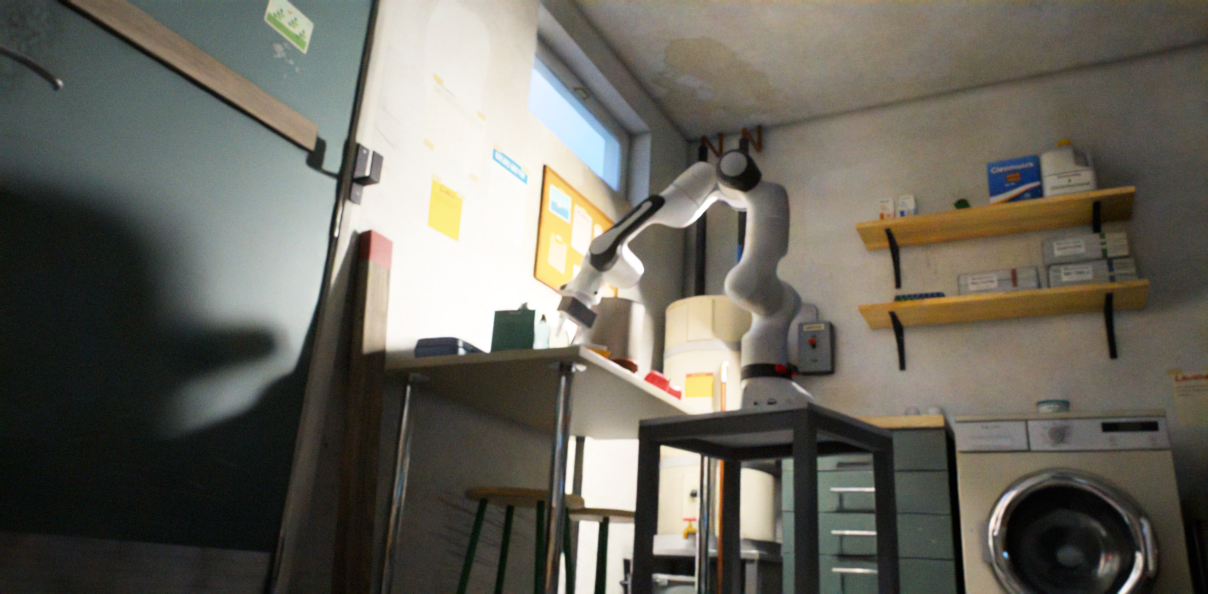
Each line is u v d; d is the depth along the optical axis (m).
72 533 1.477
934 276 3.596
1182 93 3.368
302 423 1.951
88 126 1.571
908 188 3.770
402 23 2.412
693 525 3.225
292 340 1.951
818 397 3.665
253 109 1.892
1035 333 3.344
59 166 1.517
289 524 1.878
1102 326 3.242
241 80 1.870
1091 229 3.368
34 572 1.415
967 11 3.293
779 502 3.602
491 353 1.997
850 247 3.809
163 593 1.613
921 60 3.606
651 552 1.979
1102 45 3.436
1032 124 3.604
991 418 2.786
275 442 1.881
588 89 3.667
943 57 3.576
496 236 2.733
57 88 1.477
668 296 3.960
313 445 1.956
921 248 3.659
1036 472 2.682
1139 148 3.379
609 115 3.834
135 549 1.573
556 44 3.376
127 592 1.552
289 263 1.965
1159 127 3.368
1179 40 3.377
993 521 2.654
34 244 1.466
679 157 4.260
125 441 1.577
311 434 1.955
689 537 3.194
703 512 2.624
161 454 1.638
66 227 1.518
